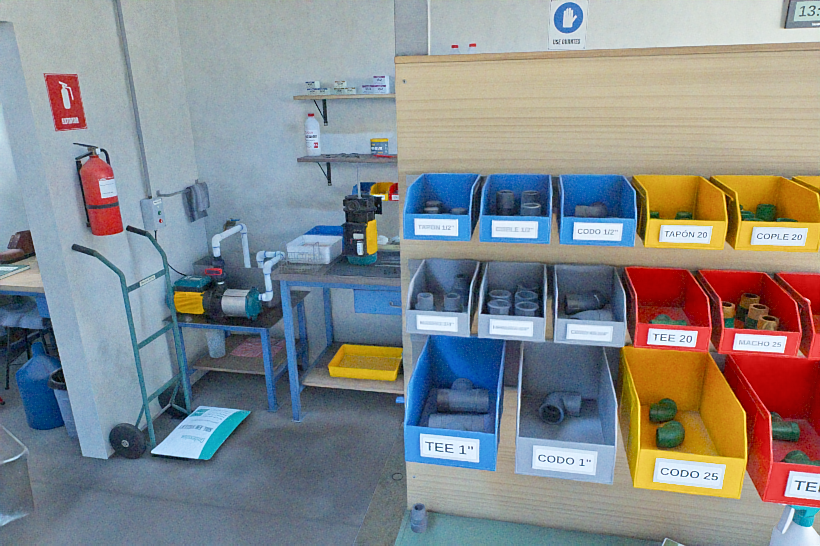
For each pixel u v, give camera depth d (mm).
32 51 2453
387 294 2941
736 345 845
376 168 3438
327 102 3377
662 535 1176
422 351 1050
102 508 2647
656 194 958
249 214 3707
